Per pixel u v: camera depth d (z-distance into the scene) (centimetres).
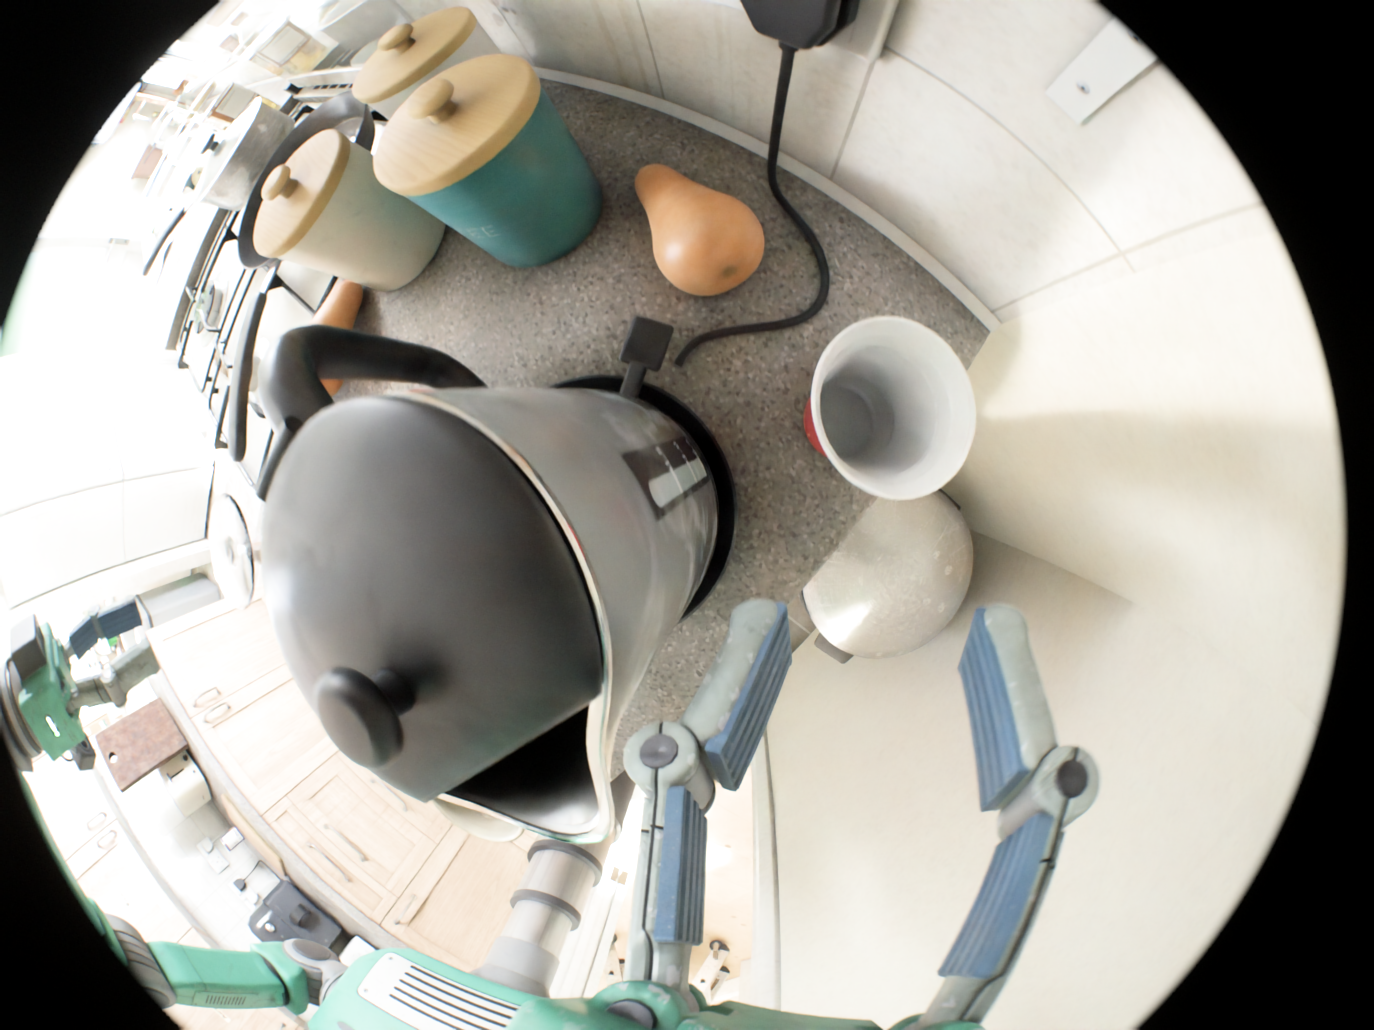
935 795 45.6
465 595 7.8
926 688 63.9
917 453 19.3
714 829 143.8
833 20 6.9
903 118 12.5
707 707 8.3
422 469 7.6
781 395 26.8
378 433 7.7
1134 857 12.4
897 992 23.3
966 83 7.5
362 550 7.9
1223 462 8.7
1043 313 18.2
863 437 26.3
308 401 10.1
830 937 39.1
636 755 7.7
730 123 21.9
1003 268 17.5
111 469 78.9
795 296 25.3
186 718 69.2
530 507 7.7
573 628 8.0
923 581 57.3
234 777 73.8
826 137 18.0
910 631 59.8
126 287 66.0
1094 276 11.3
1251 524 7.1
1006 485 46.5
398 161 13.7
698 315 26.6
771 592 29.5
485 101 12.6
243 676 103.2
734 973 172.8
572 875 55.4
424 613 7.9
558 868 55.7
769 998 34.3
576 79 22.6
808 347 25.9
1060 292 14.7
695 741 7.7
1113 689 28.5
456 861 112.4
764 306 25.8
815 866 54.2
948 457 16.7
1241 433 6.1
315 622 8.6
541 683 8.1
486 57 11.8
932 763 50.7
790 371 26.4
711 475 25.3
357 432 7.8
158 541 126.4
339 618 8.4
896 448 22.0
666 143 23.9
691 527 17.5
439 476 7.6
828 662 102.2
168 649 79.4
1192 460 11.9
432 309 29.1
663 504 14.2
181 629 89.2
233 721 88.1
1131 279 9.2
